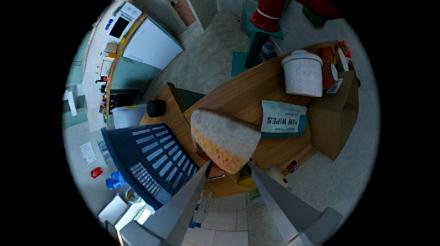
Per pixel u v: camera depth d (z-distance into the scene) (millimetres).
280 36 225
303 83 92
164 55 789
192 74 1059
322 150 126
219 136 66
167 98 224
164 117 241
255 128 64
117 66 293
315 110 129
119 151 59
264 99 191
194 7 330
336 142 64
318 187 81
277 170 207
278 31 215
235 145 60
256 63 901
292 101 178
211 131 70
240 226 126
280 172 195
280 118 163
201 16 530
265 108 177
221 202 283
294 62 92
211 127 71
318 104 122
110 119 633
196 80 1074
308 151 200
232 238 81
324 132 110
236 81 191
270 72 171
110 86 345
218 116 73
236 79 190
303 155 207
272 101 173
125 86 621
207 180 284
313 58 56
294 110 160
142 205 378
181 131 242
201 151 115
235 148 60
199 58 988
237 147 59
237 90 196
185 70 1054
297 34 294
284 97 180
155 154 296
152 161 121
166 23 507
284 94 178
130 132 100
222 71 1005
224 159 68
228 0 406
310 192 94
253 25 234
